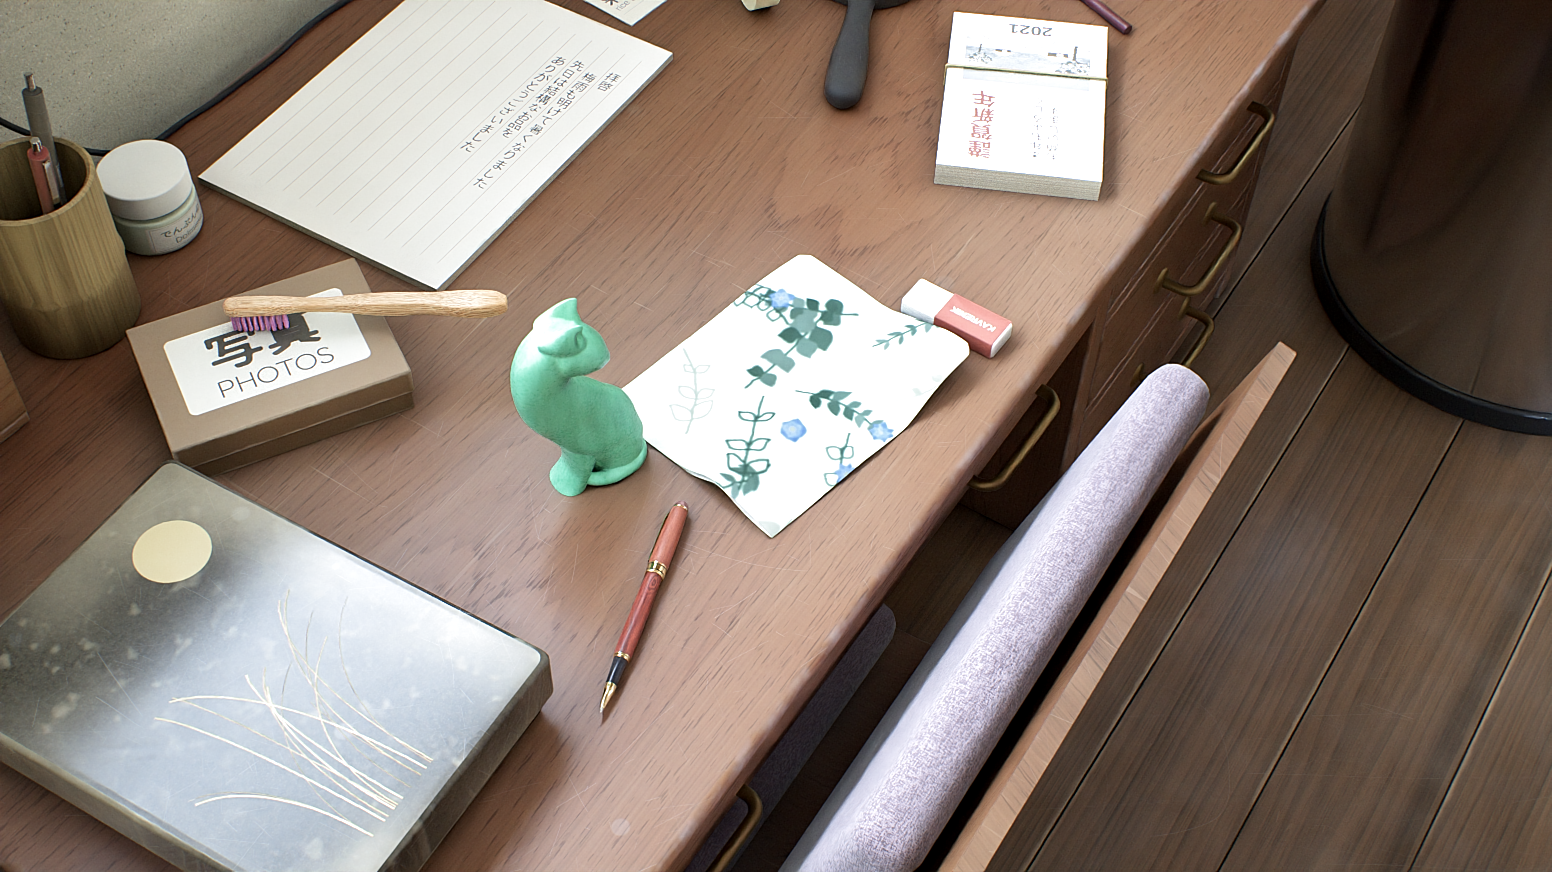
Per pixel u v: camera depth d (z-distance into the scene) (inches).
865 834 35.61
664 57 52.53
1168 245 57.54
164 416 42.59
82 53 48.54
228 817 35.66
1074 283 47.59
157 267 47.42
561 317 39.44
